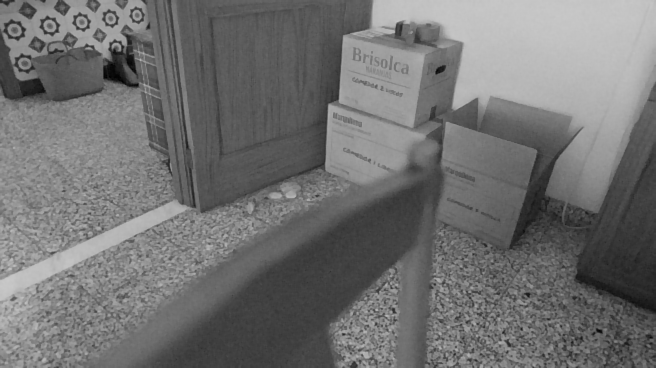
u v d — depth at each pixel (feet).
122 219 6.055
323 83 6.885
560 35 5.718
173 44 5.216
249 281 0.720
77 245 5.562
